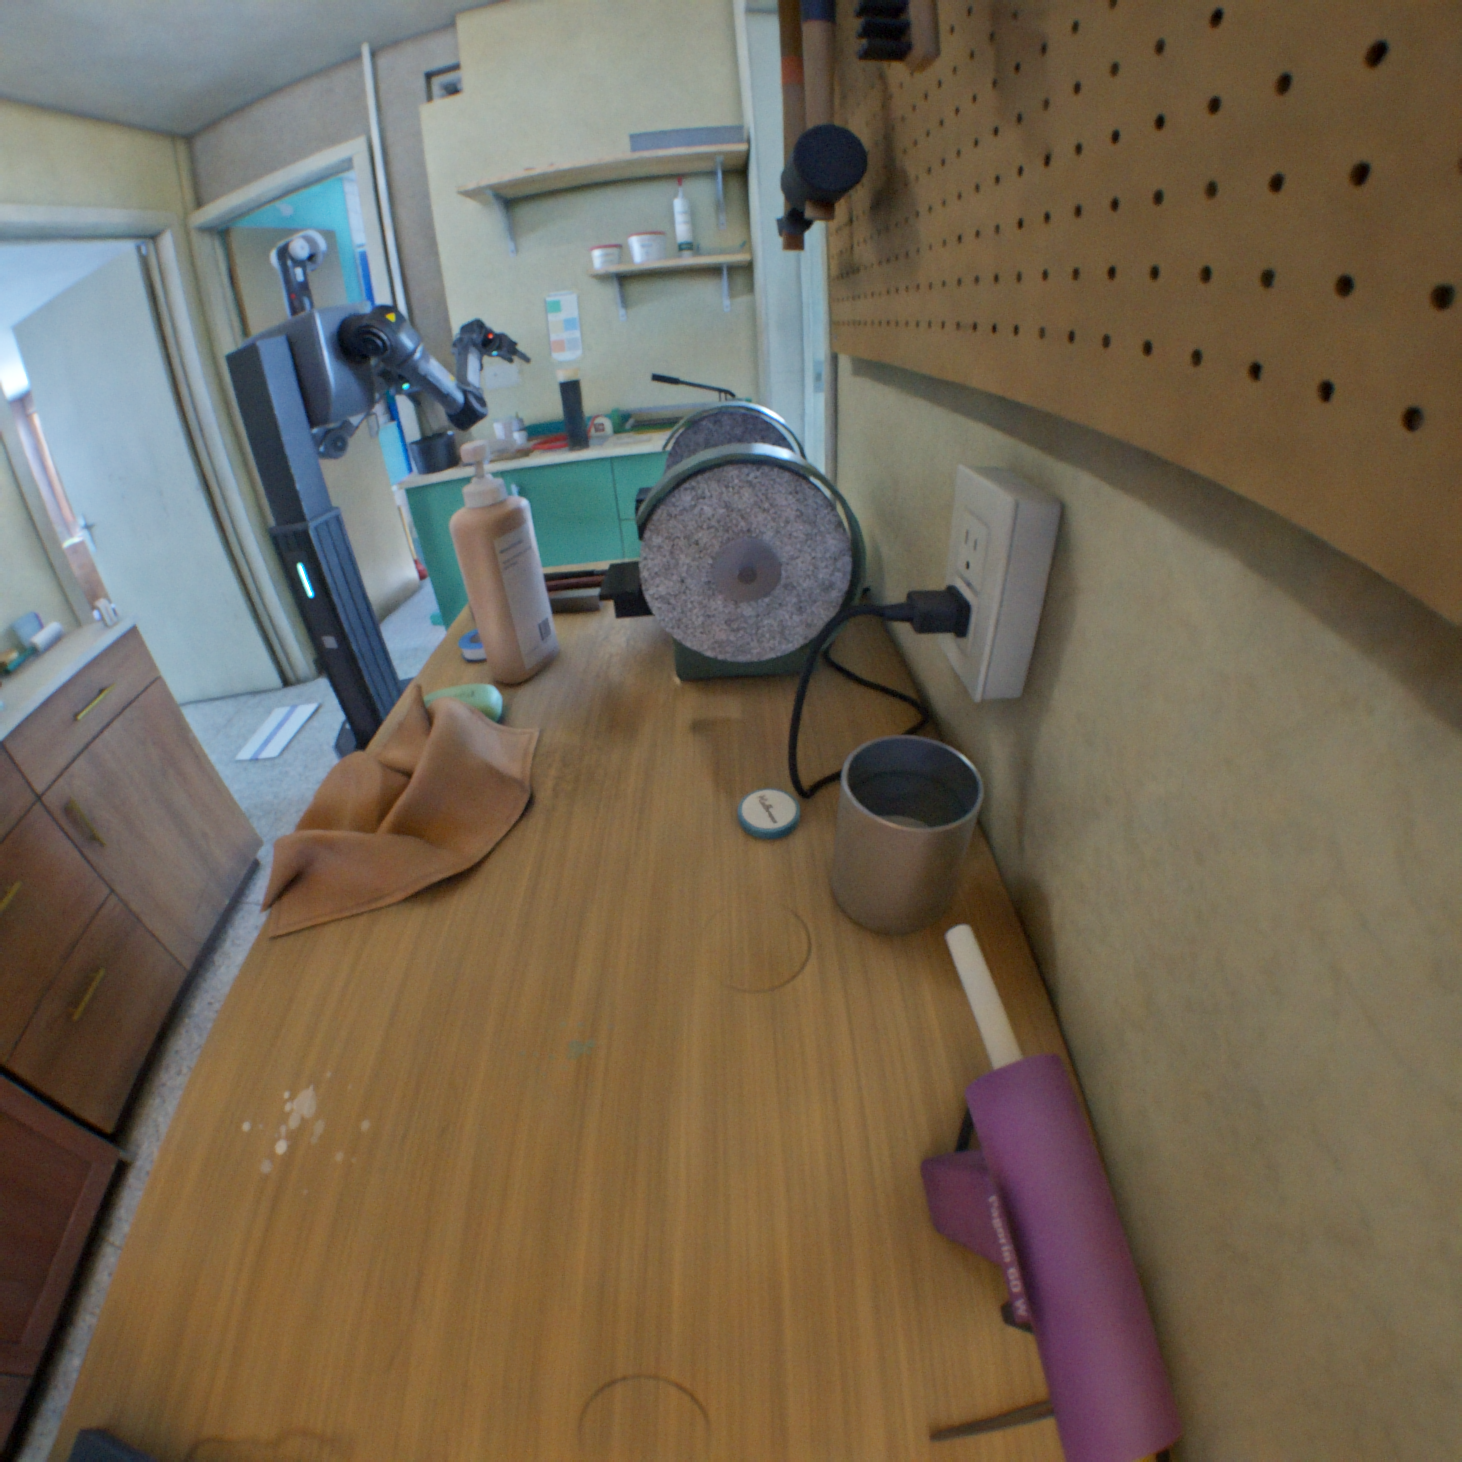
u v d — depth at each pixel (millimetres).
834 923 334
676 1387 157
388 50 1116
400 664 2526
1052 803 287
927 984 296
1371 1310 62
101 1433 93
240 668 2391
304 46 942
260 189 1306
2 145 581
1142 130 104
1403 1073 78
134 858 1067
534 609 553
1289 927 128
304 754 2037
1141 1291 100
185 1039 1104
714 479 375
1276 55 54
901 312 369
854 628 607
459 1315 178
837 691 518
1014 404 278
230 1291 167
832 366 695
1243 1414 83
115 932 977
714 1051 279
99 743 988
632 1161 236
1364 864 102
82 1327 518
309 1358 151
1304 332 83
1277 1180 110
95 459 1694
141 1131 893
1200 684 171
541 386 1887
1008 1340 155
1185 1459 95
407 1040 286
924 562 468
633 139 1220
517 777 451
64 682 890
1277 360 94
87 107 728
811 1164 230
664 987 310
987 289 239
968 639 316
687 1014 296
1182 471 164
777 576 414
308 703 2340
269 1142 232
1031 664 303
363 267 2509
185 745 1268
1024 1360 147
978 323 258
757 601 429
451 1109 256
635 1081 268
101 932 936
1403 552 73
